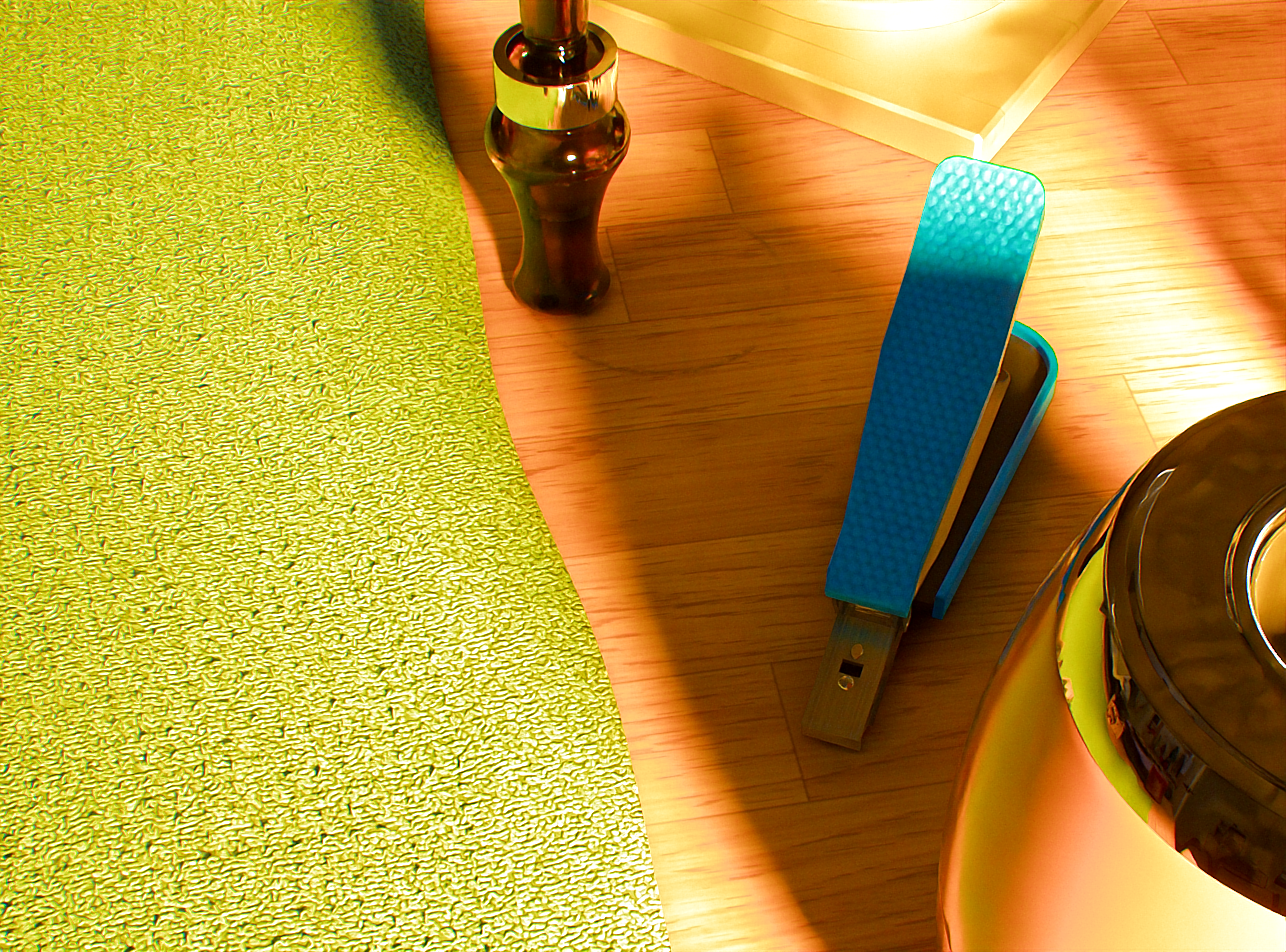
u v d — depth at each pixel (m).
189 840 0.519
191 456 0.601
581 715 0.545
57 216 0.666
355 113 0.700
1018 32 0.721
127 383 0.619
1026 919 0.385
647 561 0.586
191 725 0.541
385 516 0.588
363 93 0.707
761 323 0.648
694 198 0.685
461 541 0.582
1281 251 0.678
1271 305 0.661
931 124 0.689
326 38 0.727
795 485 0.606
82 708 0.544
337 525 0.586
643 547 0.589
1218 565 0.378
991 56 0.712
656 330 0.645
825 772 0.543
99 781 0.529
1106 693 0.366
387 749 0.538
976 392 0.547
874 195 0.688
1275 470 0.393
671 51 0.723
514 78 0.589
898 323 0.554
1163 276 0.668
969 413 0.545
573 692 0.550
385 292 0.645
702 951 0.509
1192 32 0.753
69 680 0.549
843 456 0.614
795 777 0.542
